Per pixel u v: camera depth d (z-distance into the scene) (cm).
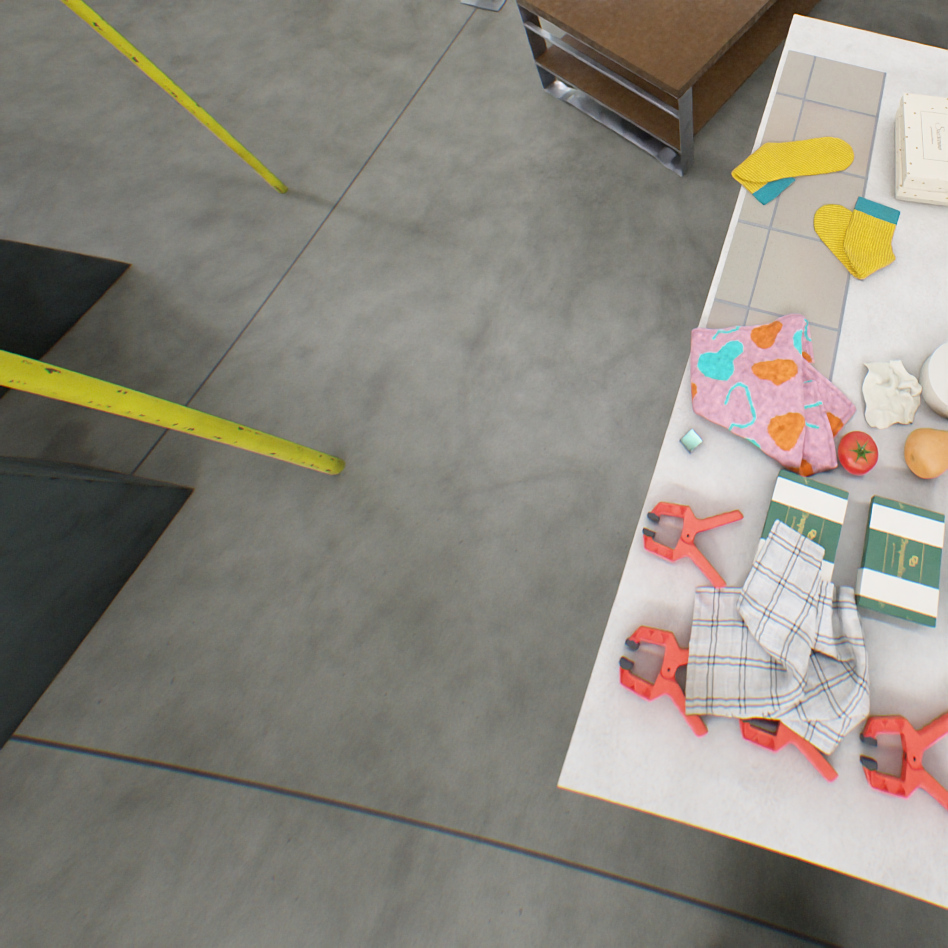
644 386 174.8
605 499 159.2
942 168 117.0
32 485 119.5
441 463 160.0
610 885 125.5
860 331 108.2
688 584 86.4
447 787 130.2
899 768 78.7
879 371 104.5
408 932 120.9
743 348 102.3
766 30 229.6
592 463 163.3
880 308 110.7
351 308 178.4
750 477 94.3
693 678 79.0
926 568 86.7
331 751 131.7
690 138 200.0
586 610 146.8
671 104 207.5
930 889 73.9
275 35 227.2
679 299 189.3
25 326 160.0
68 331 169.1
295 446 139.5
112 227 184.7
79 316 170.3
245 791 128.3
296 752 131.4
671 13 190.7
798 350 101.7
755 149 126.2
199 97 210.4
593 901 124.3
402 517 153.1
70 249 180.4
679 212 204.9
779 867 128.7
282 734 132.5
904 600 84.4
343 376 168.7
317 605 143.3
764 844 74.3
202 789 128.2
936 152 118.9
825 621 82.1
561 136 216.0
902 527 89.1
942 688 83.2
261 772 129.7
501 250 192.0
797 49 141.7
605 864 126.7
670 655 80.5
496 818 128.6
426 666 139.3
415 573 147.6
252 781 129.1
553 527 154.9
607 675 80.6
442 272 186.5
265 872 123.4
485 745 133.7
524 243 193.9
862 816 76.2
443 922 121.8
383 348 173.5
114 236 183.3
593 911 123.7
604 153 214.1
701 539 89.4
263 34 226.9
